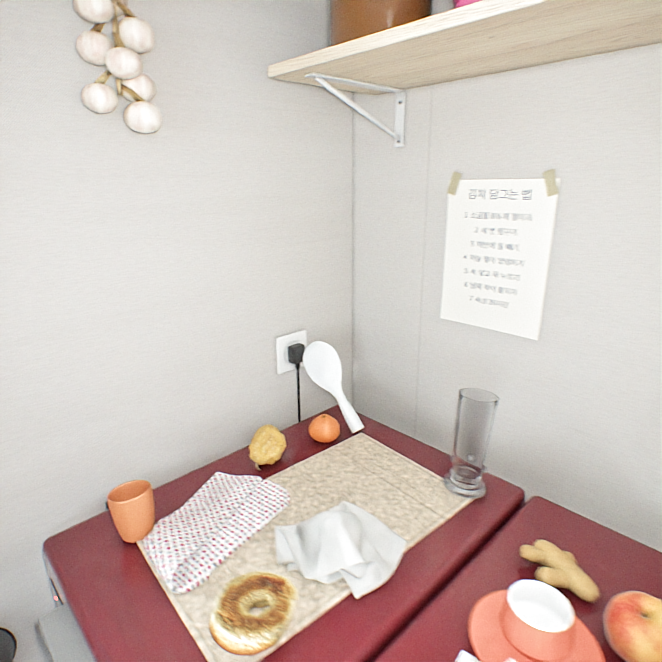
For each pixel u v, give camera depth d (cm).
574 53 64.8
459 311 91.3
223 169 81.6
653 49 61.1
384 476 80.6
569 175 71.7
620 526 78.1
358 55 64.0
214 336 87.8
